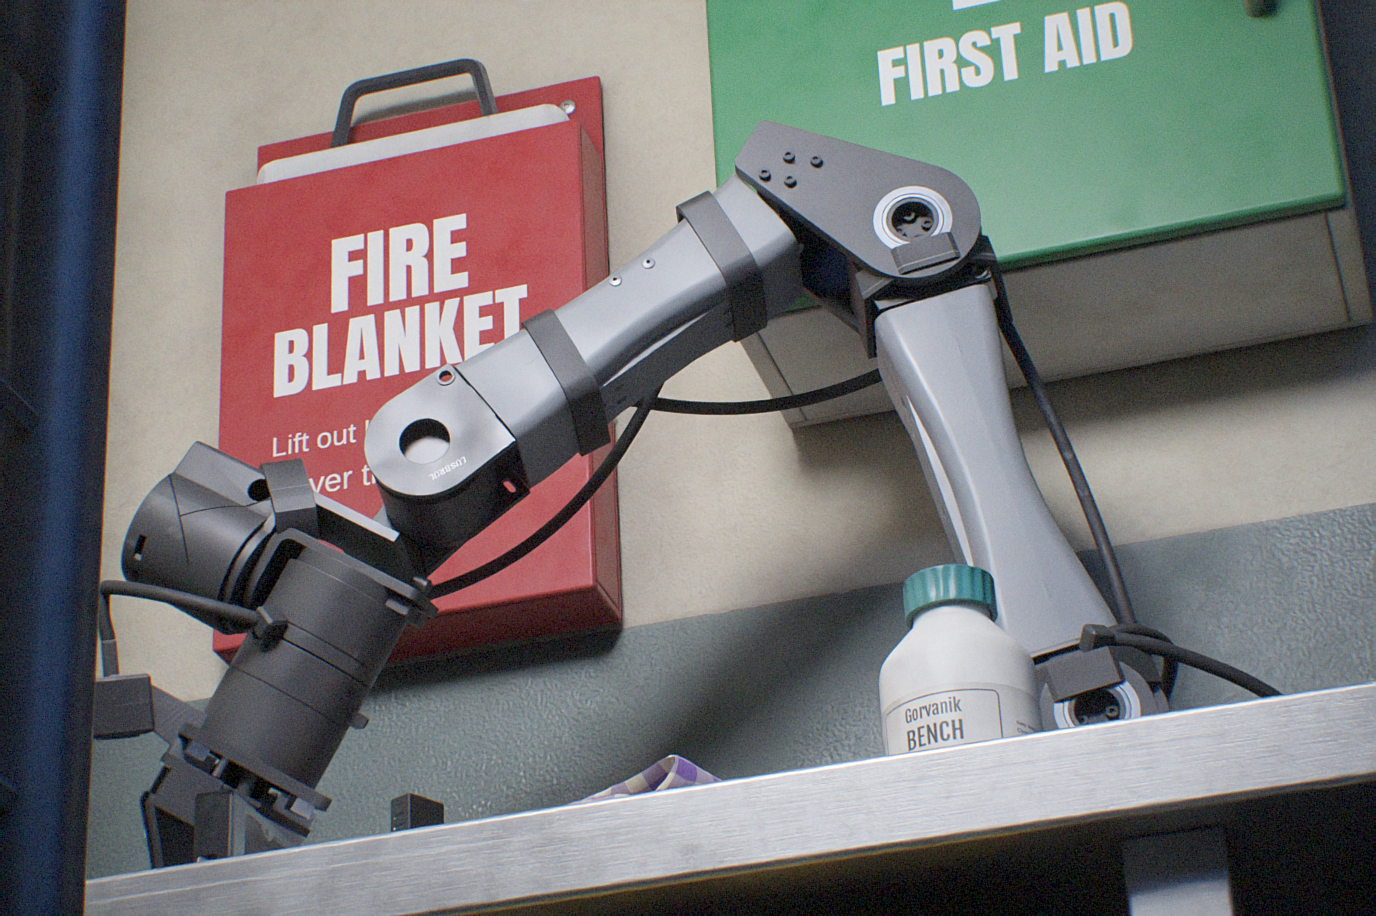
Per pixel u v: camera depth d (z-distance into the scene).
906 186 1.513
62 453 0.392
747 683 1.701
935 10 1.689
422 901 1.108
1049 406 1.535
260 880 1.131
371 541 1.484
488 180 1.831
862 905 1.112
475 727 1.738
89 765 0.376
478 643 1.749
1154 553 1.666
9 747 0.374
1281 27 1.621
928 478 1.495
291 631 1.447
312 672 1.444
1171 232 1.591
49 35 0.423
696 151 1.866
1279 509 1.656
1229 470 1.674
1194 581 1.652
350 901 1.117
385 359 1.795
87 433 0.395
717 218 1.523
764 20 1.719
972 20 1.679
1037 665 1.406
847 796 1.079
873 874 1.086
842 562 1.717
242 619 1.441
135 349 1.922
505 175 1.829
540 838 1.106
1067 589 1.419
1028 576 1.424
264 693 1.441
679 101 1.886
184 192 1.965
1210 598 1.645
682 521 1.758
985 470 1.451
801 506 1.740
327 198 1.859
